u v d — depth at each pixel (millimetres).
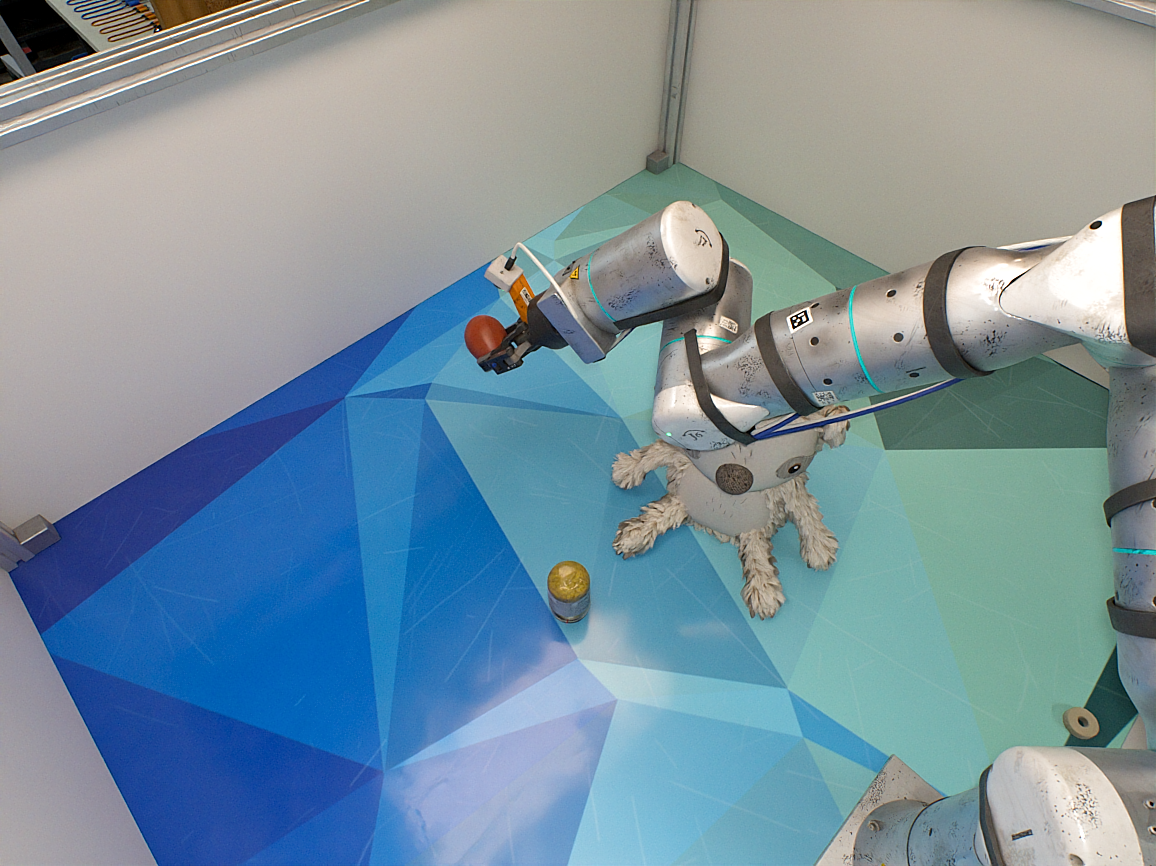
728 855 807
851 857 796
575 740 884
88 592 1013
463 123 1192
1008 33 1029
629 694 918
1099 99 994
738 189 1574
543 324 840
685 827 825
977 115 1124
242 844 819
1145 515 500
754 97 1407
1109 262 470
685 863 803
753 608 966
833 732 887
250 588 1014
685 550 1044
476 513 1086
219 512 1092
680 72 1463
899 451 1148
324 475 1131
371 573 1026
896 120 1224
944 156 1199
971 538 1050
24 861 594
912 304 567
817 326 623
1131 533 510
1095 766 476
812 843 813
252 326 1130
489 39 1130
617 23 1309
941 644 954
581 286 768
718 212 1540
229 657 953
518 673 936
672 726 893
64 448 1023
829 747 876
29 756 721
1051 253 501
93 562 1042
